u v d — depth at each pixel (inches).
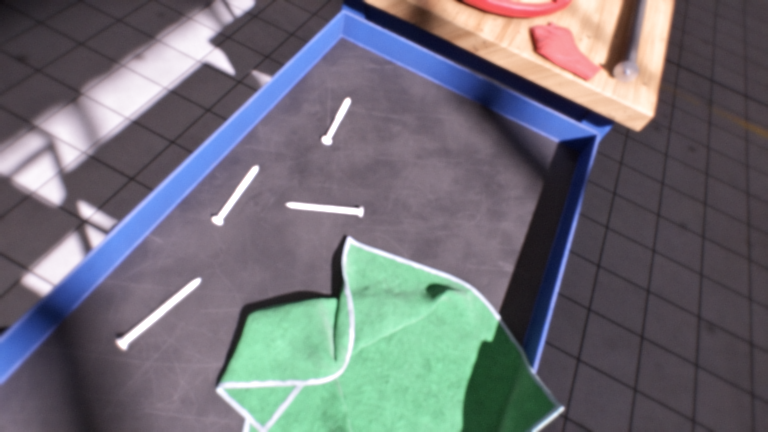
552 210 24.89
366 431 17.11
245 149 23.14
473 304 20.64
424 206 23.38
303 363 17.43
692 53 102.00
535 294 21.83
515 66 30.13
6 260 50.09
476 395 18.61
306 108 25.46
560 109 32.79
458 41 30.65
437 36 32.87
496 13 31.22
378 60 28.85
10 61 64.69
